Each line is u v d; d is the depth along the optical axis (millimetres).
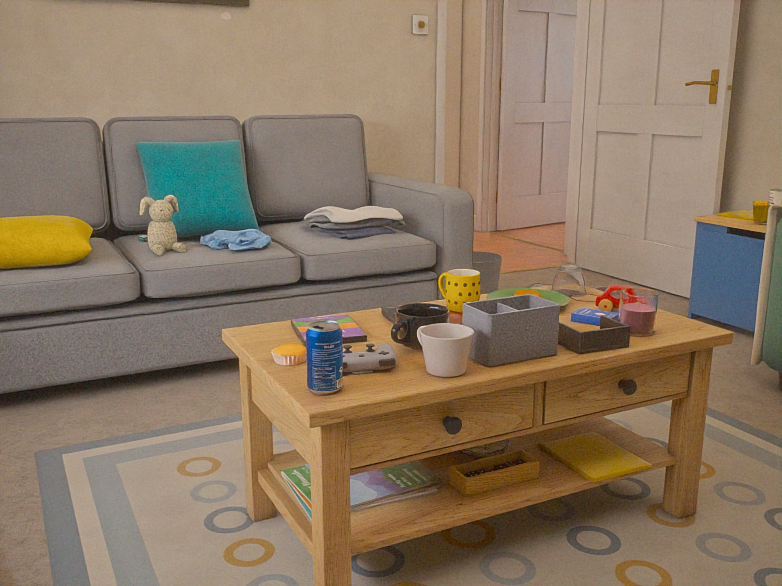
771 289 2539
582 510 1846
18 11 2986
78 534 1748
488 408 1486
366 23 3630
